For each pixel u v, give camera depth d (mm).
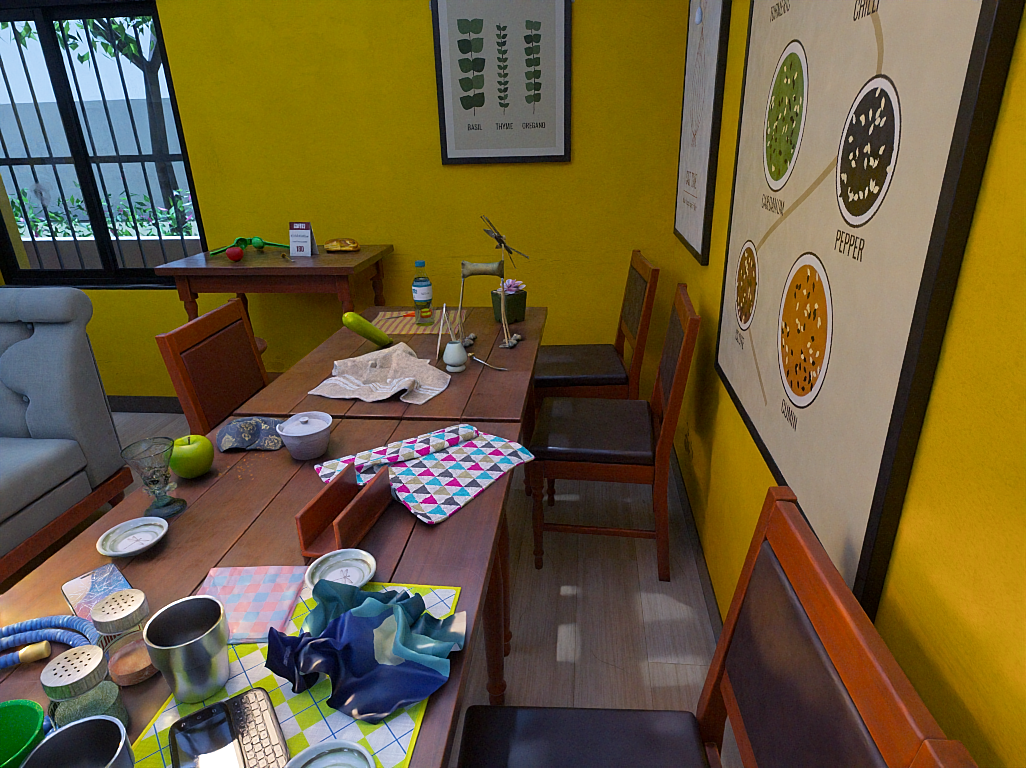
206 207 2877
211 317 1823
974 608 602
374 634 713
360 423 1361
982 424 594
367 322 1768
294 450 1195
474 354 1729
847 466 848
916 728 509
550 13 2417
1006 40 555
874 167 782
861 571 794
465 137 2621
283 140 2726
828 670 644
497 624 1441
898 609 746
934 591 671
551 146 2598
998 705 565
